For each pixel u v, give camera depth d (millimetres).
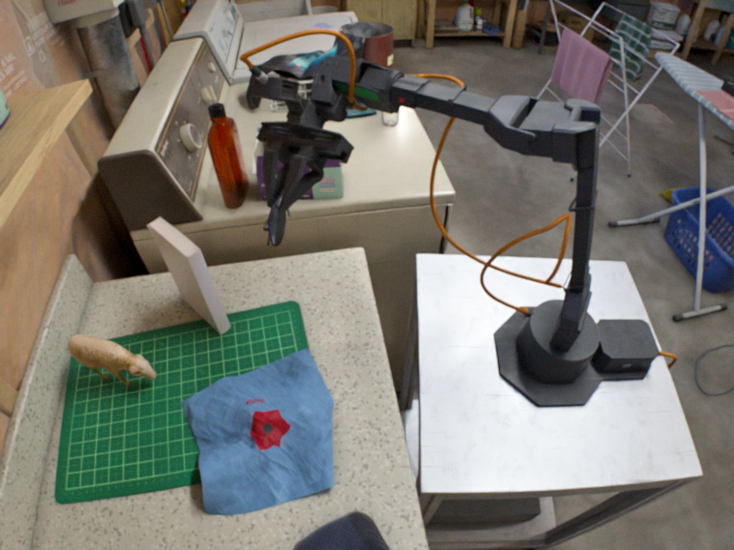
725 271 1699
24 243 637
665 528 1178
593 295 820
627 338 686
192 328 754
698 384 1522
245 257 949
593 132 428
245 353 719
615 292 823
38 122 389
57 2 684
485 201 2312
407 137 1050
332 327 756
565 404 659
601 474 585
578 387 678
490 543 1098
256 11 2278
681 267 1968
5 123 399
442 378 712
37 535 500
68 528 513
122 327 758
